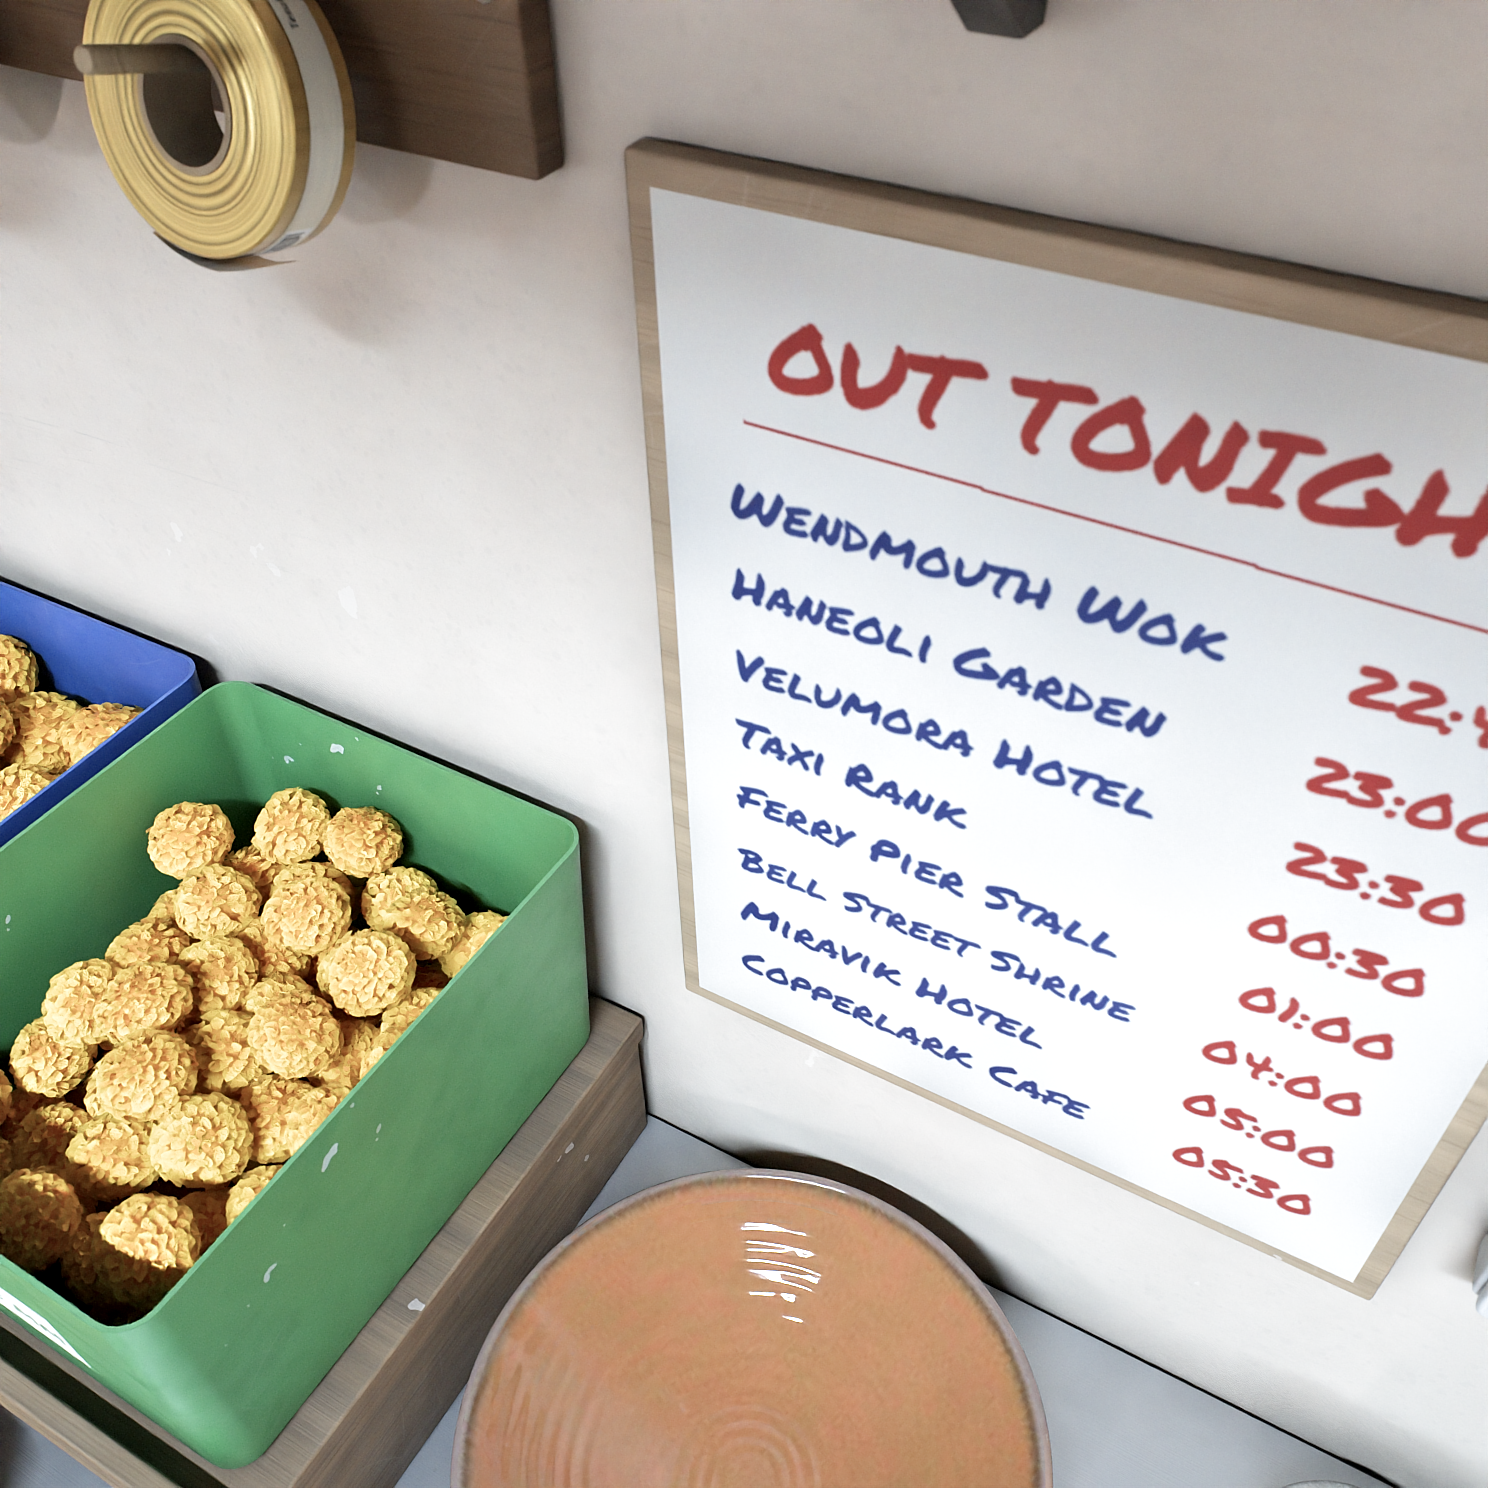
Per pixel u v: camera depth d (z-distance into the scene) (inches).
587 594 22.87
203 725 29.18
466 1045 24.68
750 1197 28.80
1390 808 16.94
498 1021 25.47
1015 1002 22.90
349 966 25.48
